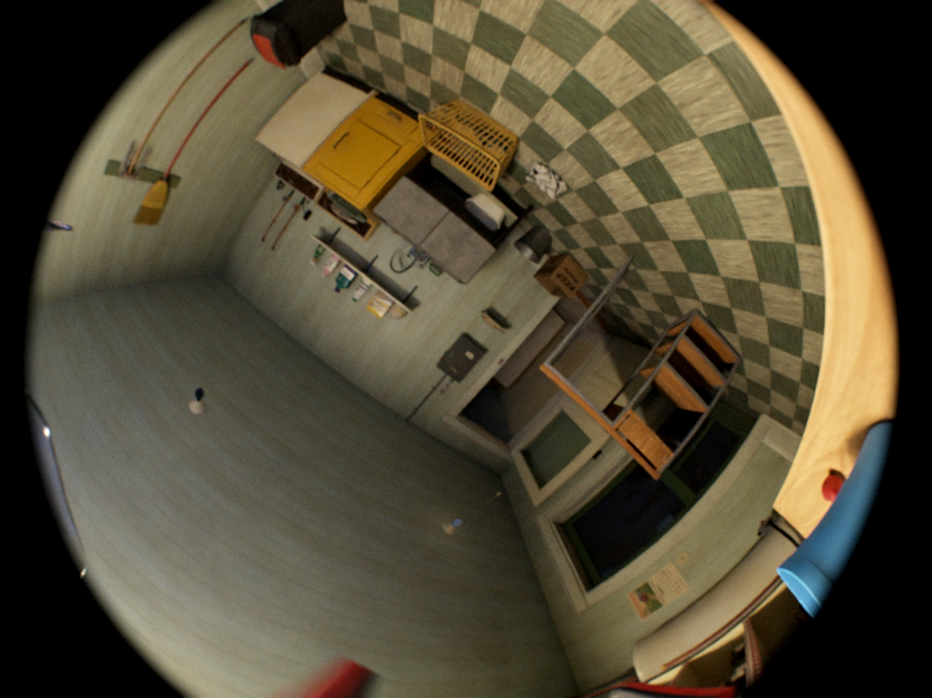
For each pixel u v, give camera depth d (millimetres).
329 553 1013
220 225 1616
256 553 721
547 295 2640
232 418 1190
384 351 2624
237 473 968
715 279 857
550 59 494
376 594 963
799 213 226
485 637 1005
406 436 2597
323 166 1408
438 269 2341
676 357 1403
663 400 1991
